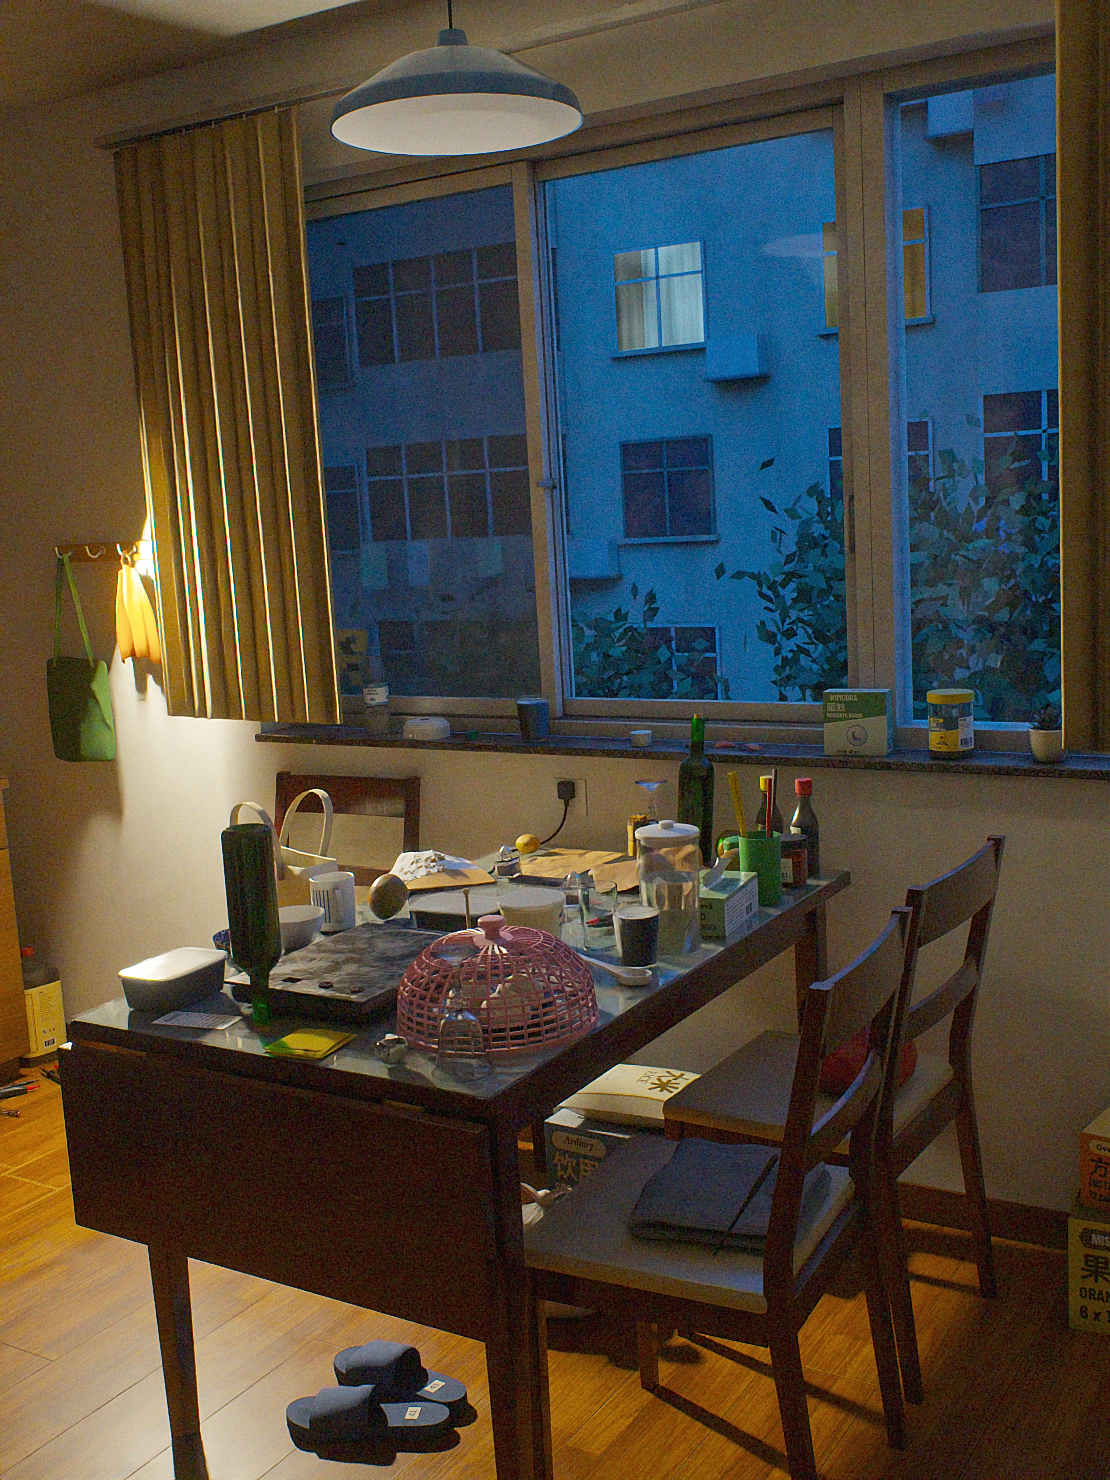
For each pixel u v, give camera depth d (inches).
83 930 174.54
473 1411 102.75
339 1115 83.25
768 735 130.94
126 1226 94.07
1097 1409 99.12
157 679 162.07
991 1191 122.24
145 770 165.18
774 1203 80.22
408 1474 96.42
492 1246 79.93
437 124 97.88
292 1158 85.65
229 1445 100.49
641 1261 85.39
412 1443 99.60
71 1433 102.82
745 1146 95.01
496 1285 80.37
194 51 142.54
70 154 156.79
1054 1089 118.25
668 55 121.48
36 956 179.61
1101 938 114.56
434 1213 80.77
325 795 140.32
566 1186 128.23
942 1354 106.34
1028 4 107.06
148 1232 93.08
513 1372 85.19
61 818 173.50
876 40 112.87
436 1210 80.67
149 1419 103.92
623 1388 104.43
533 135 102.43
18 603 171.62
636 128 128.55
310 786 150.66
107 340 158.16
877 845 122.70
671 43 121.19
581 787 136.06
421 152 105.52
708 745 131.90
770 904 113.38
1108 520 105.72
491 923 88.92
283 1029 91.77
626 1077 128.22
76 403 161.94
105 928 172.53
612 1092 126.08
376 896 113.83
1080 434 105.92
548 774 138.10
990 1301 112.84
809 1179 89.96
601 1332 111.60
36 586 169.63
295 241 139.35
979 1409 99.83
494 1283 80.21
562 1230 89.54
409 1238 81.98
